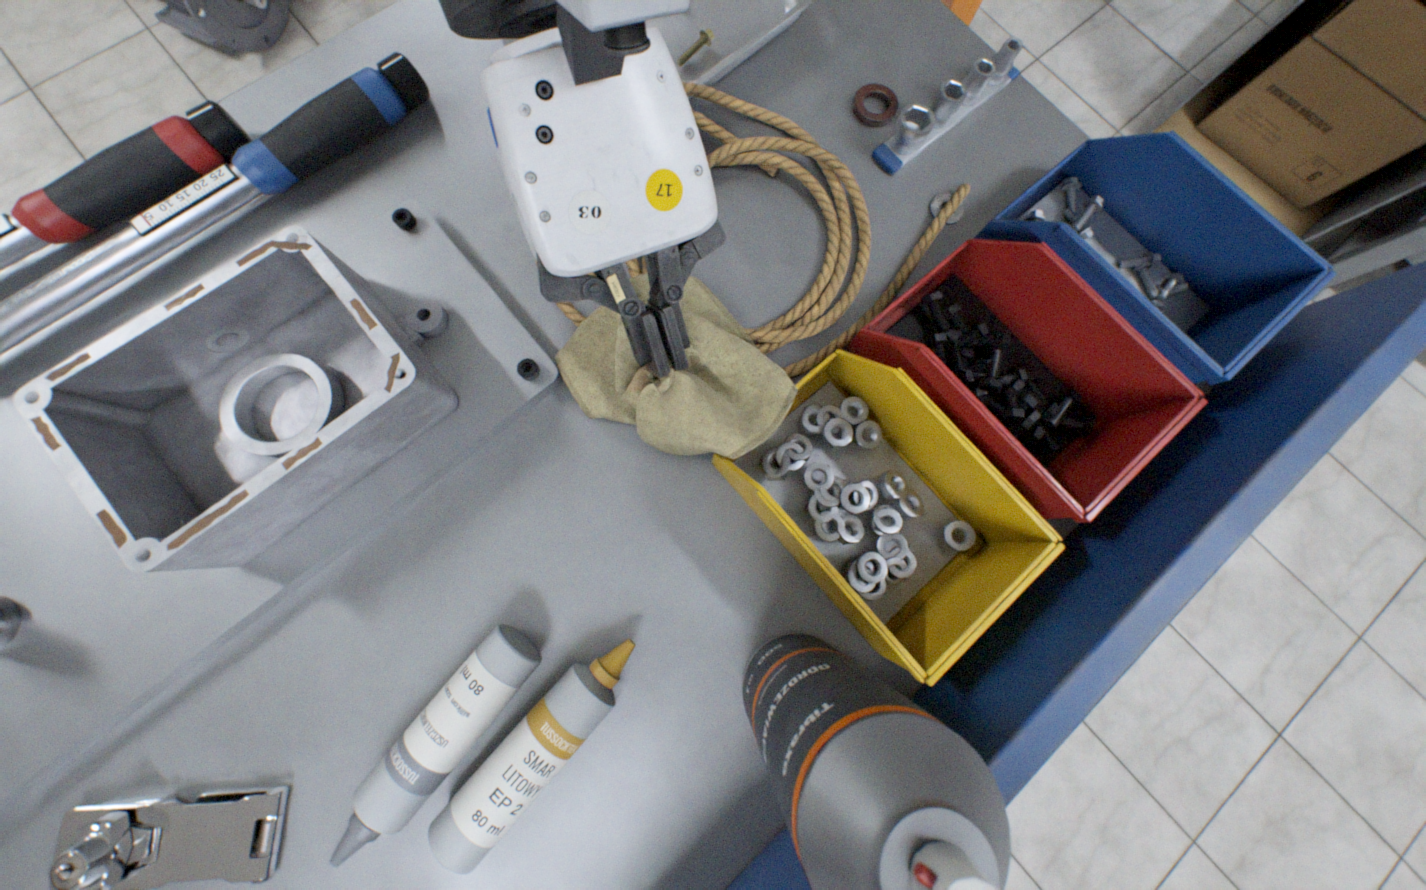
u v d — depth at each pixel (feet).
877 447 1.244
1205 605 4.176
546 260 0.928
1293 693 4.074
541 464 1.217
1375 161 4.215
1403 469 4.490
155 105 4.614
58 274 1.157
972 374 1.239
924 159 1.436
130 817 1.013
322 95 1.267
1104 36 5.281
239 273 1.017
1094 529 1.174
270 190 1.272
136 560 0.902
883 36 1.514
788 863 0.981
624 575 1.176
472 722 1.013
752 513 1.218
